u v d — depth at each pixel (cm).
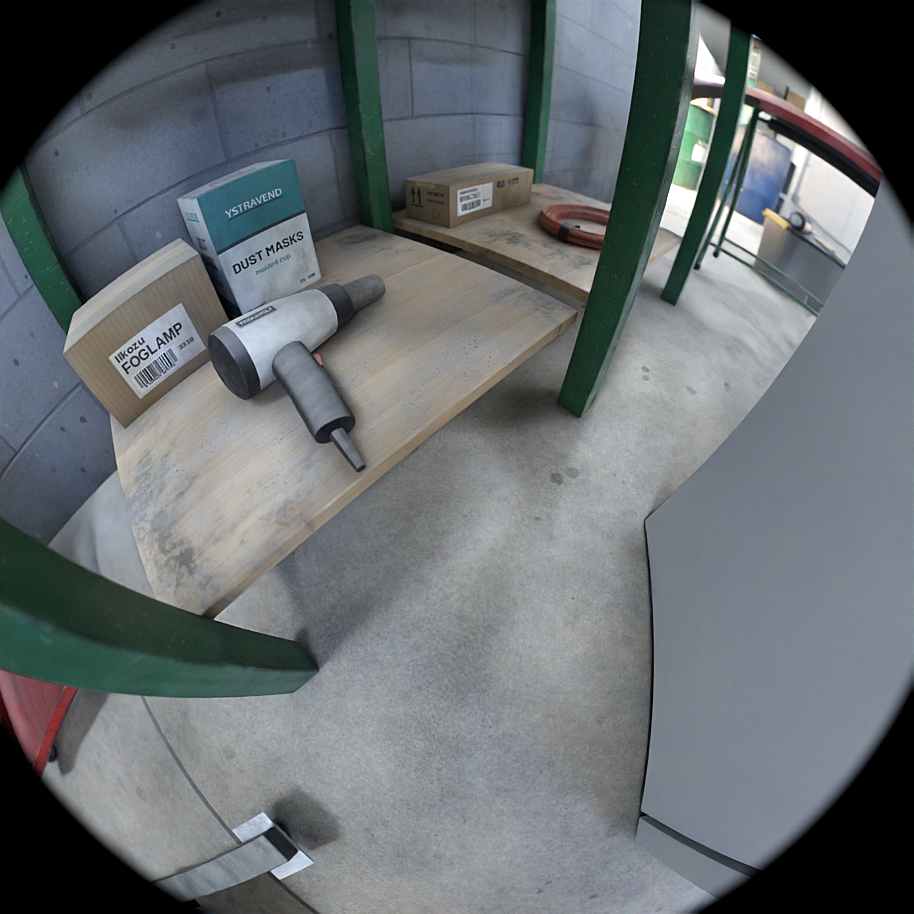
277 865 14.9
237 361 27.8
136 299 26.1
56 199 17.5
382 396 34.0
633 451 52.8
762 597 19.4
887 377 8.8
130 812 17.3
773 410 20.8
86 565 40.3
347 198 57.9
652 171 23.5
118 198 26.4
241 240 34.6
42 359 29.1
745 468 24.4
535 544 45.0
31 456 33.0
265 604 40.3
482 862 21.7
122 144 20.6
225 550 25.2
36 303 23.8
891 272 6.5
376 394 34.2
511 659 36.9
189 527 26.2
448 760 30.2
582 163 99.9
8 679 17.4
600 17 44.0
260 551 25.3
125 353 28.4
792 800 6.7
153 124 22.1
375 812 25.9
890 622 6.5
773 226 87.9
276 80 29.9
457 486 50.0
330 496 28.1
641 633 37.4
